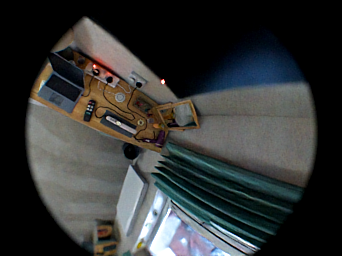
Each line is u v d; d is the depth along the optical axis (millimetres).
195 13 83
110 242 728
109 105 621
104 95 581
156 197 811
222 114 683
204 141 730
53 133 669
